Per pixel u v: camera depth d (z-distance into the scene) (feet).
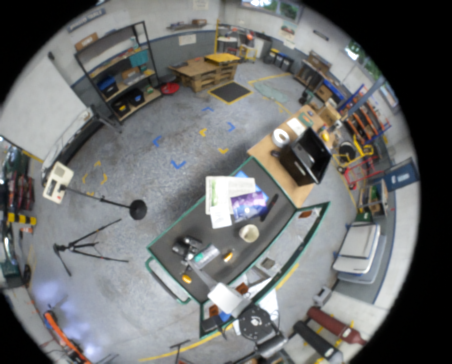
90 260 4.553
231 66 5.787
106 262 4.588
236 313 0.659
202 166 5.481
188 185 5.312
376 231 2.268
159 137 5.801
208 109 6.205
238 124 5.994
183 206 5.141
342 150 4.727
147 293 4.371
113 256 4.666
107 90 3.747
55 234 4.695
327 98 6.351
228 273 2.082
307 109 3.445
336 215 5.019
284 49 5.928
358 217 4.641
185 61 5.586
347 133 6.685
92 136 6.012
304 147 2.898
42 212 4.942
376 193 3.601
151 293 4.379
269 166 2.826
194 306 4.286
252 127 5.976
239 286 1.567
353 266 2.799
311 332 2.379
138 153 5.636
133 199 5.189
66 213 5.000
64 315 3.222
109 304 4.090
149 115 6.156
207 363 3.270
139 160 5.558
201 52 5.521
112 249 4.731
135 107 5.913
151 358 3.243
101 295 4.173
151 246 2.175
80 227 4.875
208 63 5.483
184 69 5.258
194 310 4.240
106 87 3.533
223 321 0.667
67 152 5.127
